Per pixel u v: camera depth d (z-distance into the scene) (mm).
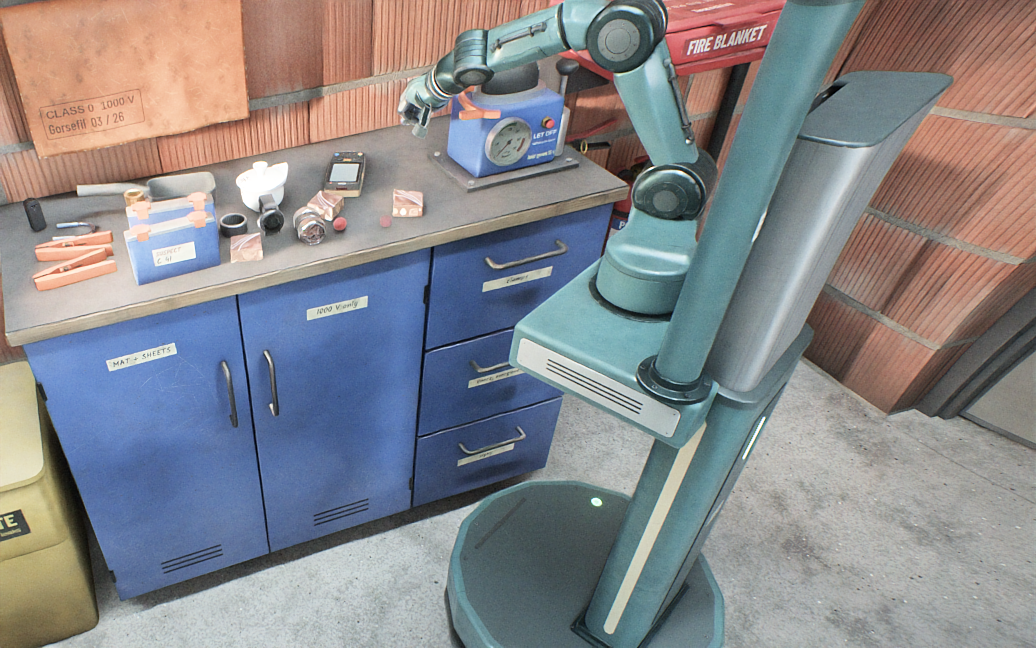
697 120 1912
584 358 990
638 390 951
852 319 2091
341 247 1275
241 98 1402
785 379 1028
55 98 1299
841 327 2128
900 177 1893
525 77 1337
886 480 1921
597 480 1984
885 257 1967
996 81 1728
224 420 1432
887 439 2024
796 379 2221
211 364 1332
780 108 684
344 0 1441
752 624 1647
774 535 1817
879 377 2062
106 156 1483
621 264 1017
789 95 675
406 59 1557
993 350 1918
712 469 1017
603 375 979
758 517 1860
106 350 1241
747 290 867
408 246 1291
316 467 1612
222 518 1618
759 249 833
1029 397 1940
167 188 1425
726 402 942
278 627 1718
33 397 1514
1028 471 1934
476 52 1134
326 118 1582
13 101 1367
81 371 1252
